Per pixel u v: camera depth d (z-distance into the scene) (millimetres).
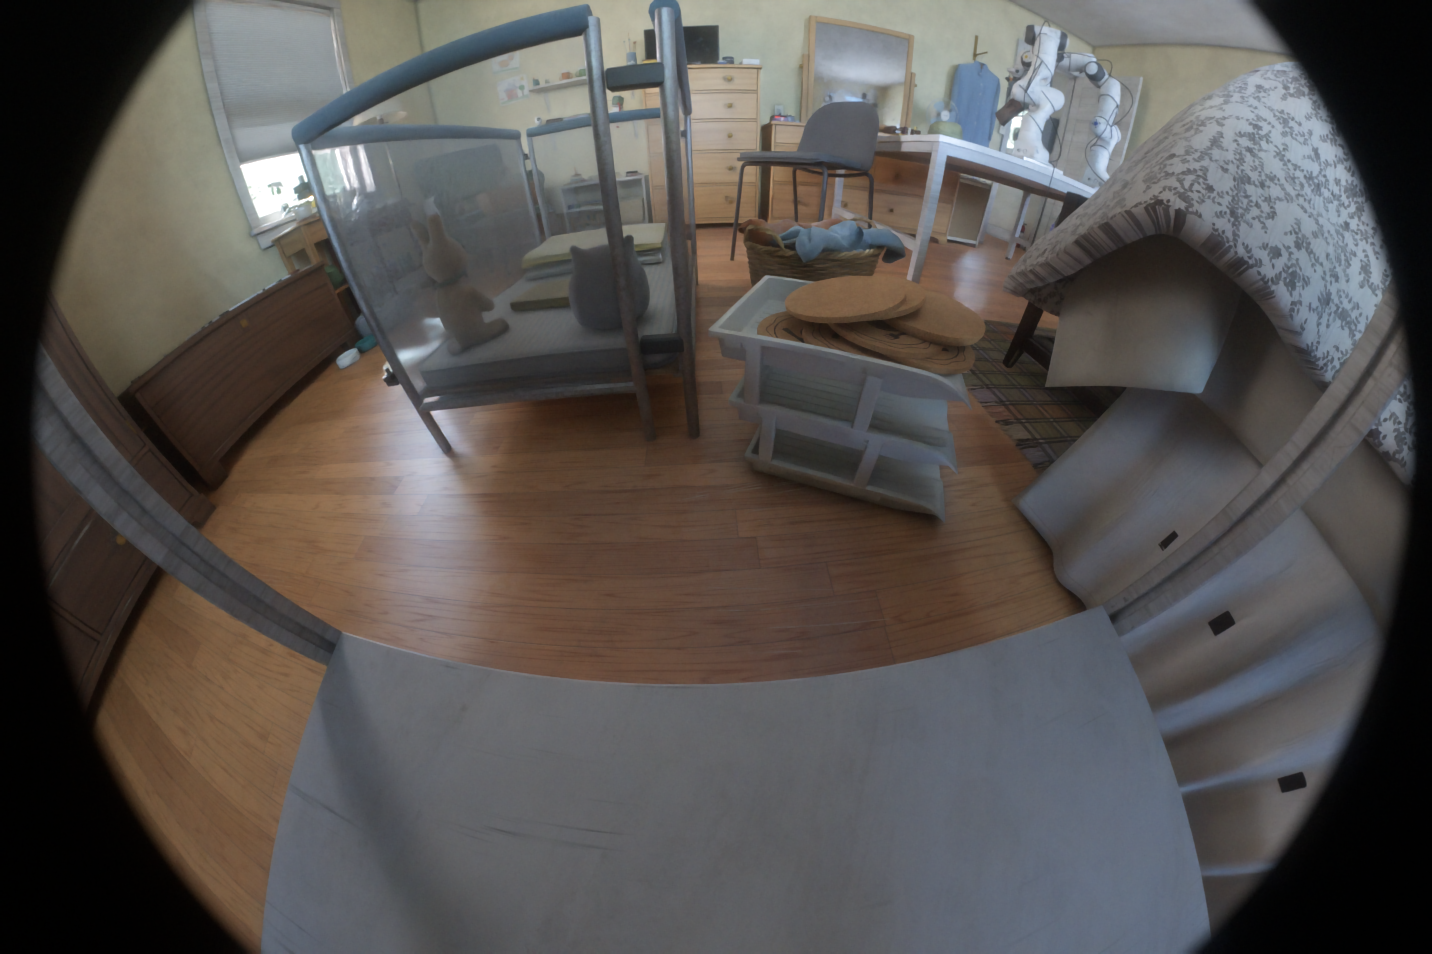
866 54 1807
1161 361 214
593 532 565
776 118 1974
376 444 741
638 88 323
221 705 217
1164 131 144
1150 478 299
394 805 123
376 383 995
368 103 244
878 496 560
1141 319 235
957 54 1729
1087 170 1071
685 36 1653
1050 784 130
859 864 123
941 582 479
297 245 953
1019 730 163
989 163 1058
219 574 110
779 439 719
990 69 1762
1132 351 249
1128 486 338
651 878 121
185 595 323
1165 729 196
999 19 1414
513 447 721
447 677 198
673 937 96
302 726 260
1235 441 182
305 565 464
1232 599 167
